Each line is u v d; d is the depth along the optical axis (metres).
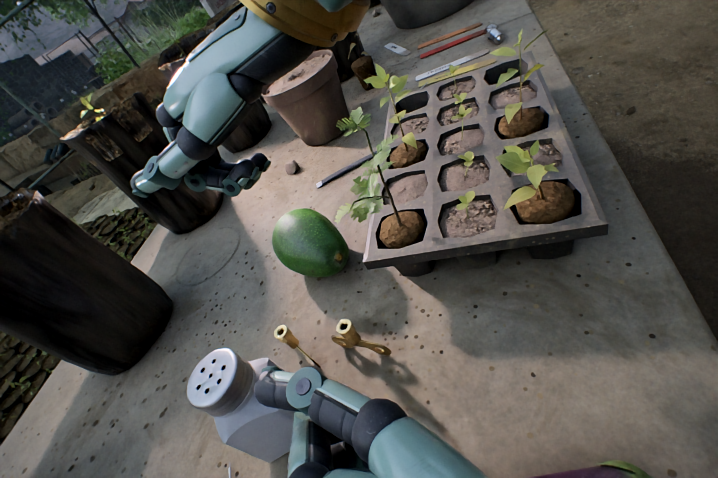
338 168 0.531
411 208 0.325
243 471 0.282
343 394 0.116
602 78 1.610
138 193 0.202
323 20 0.146
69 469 0.358
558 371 0.236
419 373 0.275
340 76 0.751
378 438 0.099
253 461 0.284
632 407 0.208
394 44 0.782
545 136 0.314
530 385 0.238
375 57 0.781
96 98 5.457
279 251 0.366
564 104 0.412
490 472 0.216
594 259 0.276
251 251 0.482
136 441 0.348
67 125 5.943
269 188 0.581
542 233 0.251
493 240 0.264
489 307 0.286
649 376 0.214
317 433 0.123
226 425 0.236
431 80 0.589
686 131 1.237
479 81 0.423
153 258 0.589
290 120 0.574
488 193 0.298
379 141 0.533
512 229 0.263
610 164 0.329
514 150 0.251
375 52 0.803
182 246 0.574
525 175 0.300
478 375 0.256
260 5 0.143
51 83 13.901
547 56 0.494
